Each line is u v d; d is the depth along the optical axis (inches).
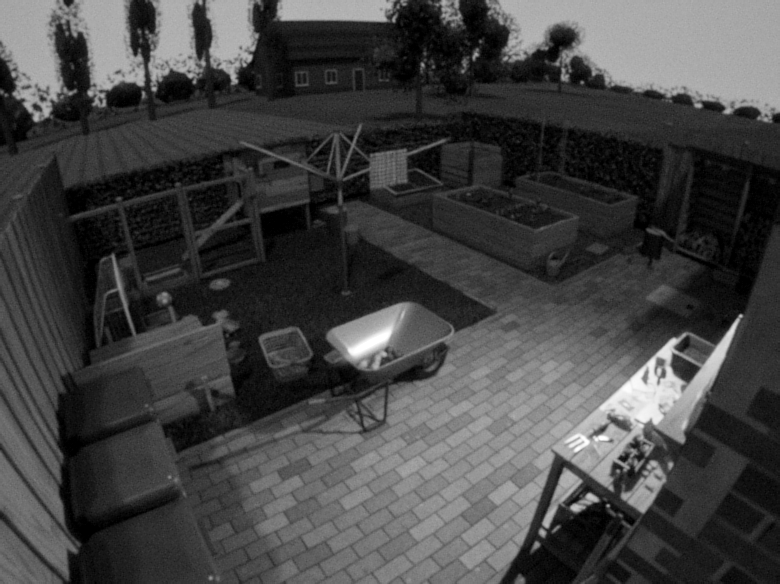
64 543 56.60
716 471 20.80
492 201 254.28
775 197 191.59
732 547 20.52
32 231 104.96
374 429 126.33
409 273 213.89
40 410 71.20
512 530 94.99
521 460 114.05
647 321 173.06
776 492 17.95
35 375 76.91
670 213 252.29
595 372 145.62
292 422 128.80
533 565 86.23
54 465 66.39
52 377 89.36
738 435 19.29
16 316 73.14
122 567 52.18
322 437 123.57
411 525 97.78
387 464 114.75
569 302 188.67
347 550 91.87
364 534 95.85
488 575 85.03
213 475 109.95
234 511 100.20
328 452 118.57
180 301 194.77
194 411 129.86
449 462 114.80
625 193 269.80
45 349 89.82
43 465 62.38
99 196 222.18
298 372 143.84
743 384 18.67
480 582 83.66
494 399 136.32
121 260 236.12
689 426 53.99
